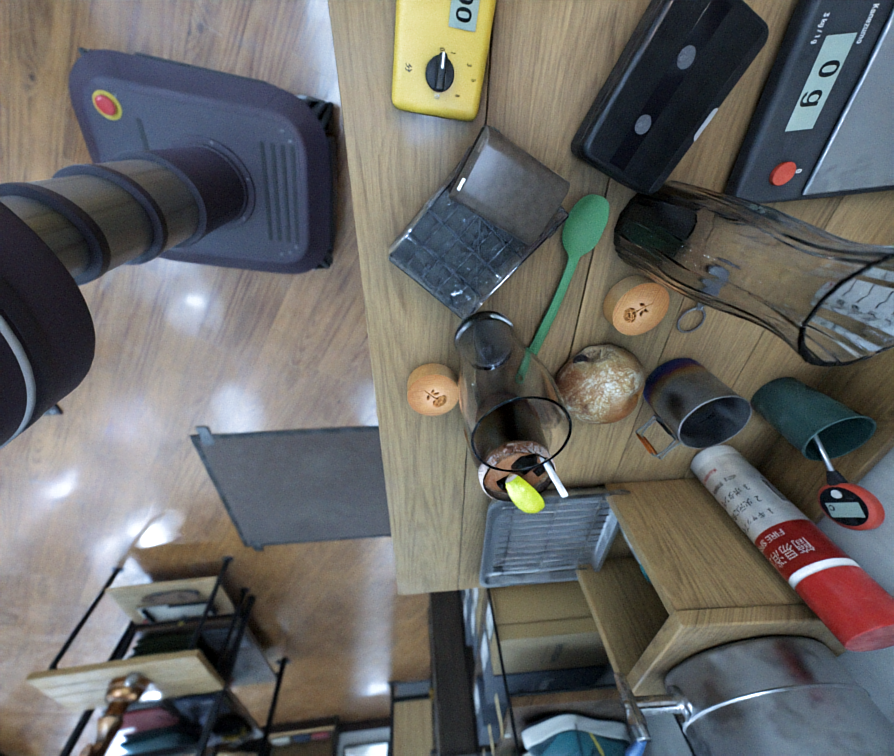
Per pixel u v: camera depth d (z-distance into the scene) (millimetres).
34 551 1874
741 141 334
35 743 3162
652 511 546
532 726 845
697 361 468
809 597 416
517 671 1058
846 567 408
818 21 278
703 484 558
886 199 375
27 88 930
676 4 257
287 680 3007
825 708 391
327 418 1561
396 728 2991
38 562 1923
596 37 287
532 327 423
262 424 1552
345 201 1110
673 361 458
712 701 432
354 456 1689
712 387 410
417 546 643
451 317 408
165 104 799
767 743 389
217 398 1463
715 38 269
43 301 325
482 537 644
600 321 425
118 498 1724
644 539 510
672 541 507
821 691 401
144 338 1301
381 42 278
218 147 840
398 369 439
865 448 459
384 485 1813
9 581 1984
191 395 1446
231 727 2182
